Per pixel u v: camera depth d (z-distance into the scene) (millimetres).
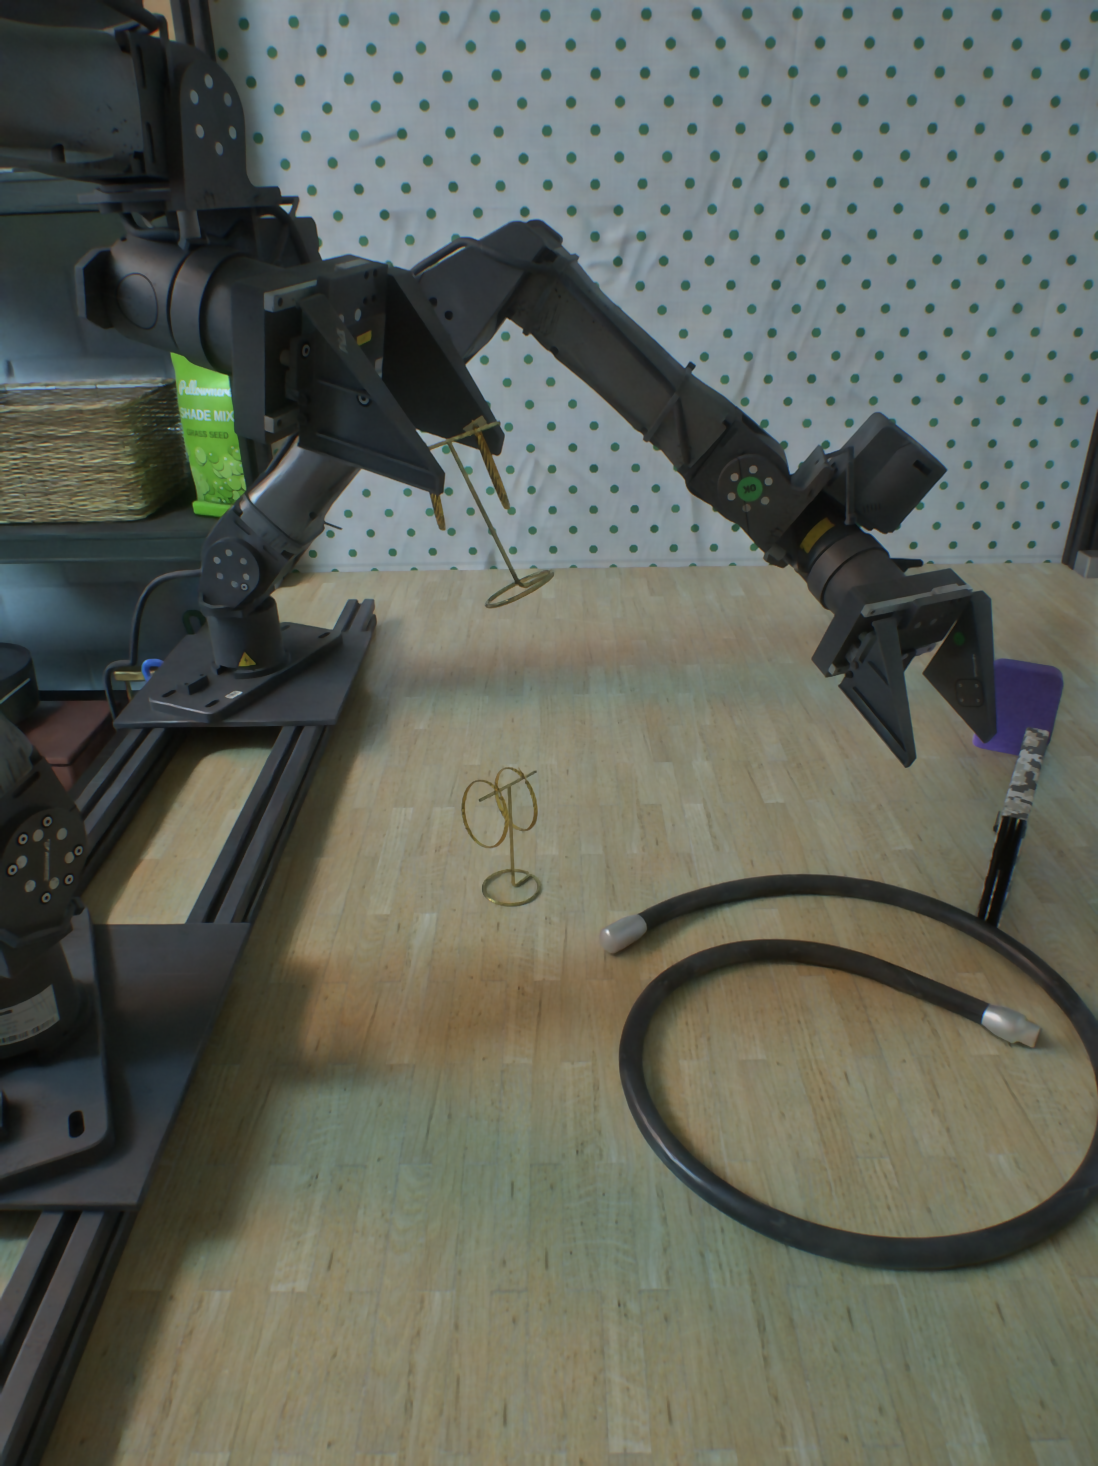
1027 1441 354
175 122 435
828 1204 444
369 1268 421
